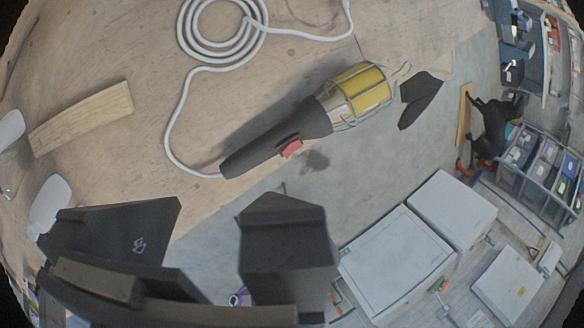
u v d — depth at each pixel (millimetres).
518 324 904
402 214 2000
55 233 51
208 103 287
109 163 262
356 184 1769
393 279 1594
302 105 295
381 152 1715
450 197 1833
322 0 271
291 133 296
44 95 168
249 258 54
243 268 51
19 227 187
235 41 259
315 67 317
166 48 233
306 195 1630
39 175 203
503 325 1034
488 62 1800
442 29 361
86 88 204
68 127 197
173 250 1436
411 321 1668
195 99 278
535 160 1555
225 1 232
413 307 1768
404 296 1439
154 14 205
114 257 72
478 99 1760
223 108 298
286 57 296
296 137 294
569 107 1256
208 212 363
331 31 299
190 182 328
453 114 1885
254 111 316
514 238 1567
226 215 1464
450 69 1572
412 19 330
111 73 214
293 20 274
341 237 2029
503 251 1445
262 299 63
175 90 262
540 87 1752
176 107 272
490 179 2184
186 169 310
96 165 253
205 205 355
